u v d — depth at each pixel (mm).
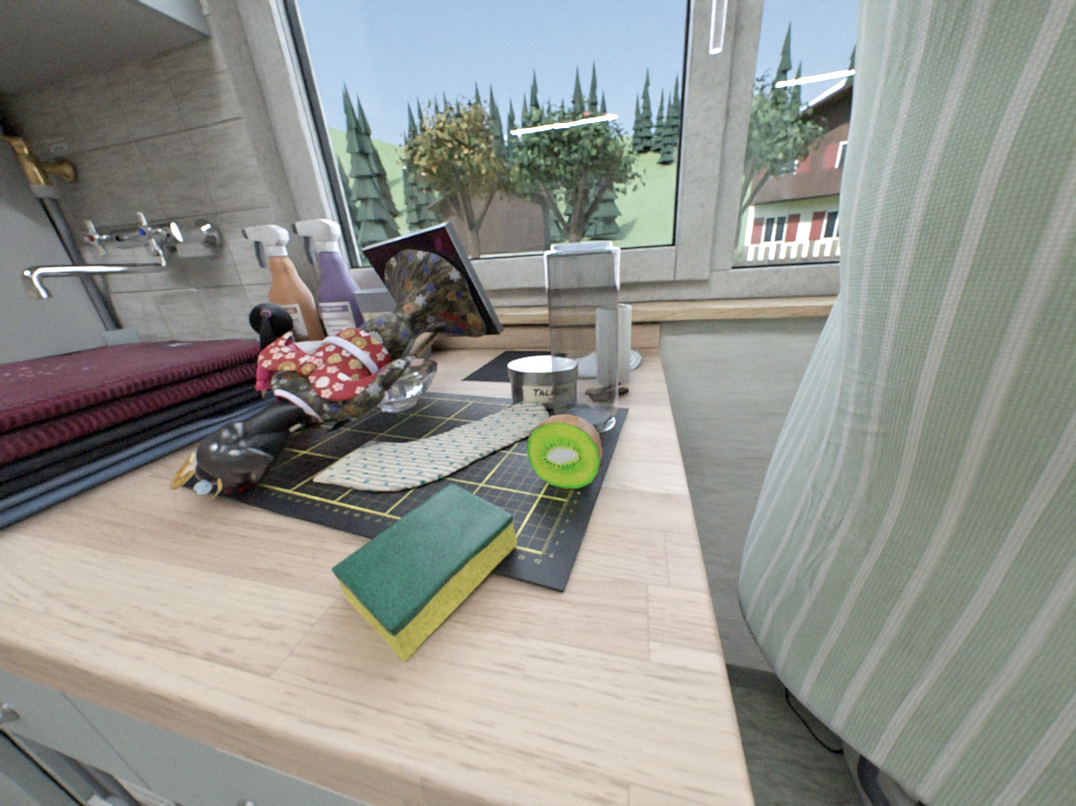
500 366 588
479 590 191
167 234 705
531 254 706
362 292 641
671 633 163
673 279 630
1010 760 138
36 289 597
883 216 130
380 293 576
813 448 196
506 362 609
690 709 136
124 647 175
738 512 732
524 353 658
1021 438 108
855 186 146
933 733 155
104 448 314
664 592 183
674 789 117
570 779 120
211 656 168
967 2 103
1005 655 133
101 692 175
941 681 149
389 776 128
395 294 443
